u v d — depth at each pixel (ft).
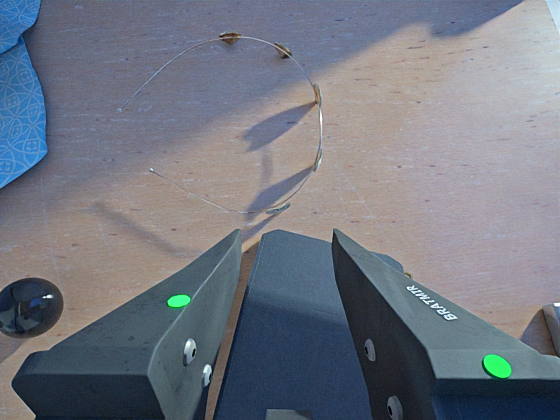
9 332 0.642
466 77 0.949
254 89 0.913
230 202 0.823
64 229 0.790
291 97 0.910
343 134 0.886
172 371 0.270
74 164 0.835
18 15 0.935
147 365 0.228
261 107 0.899
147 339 0.247
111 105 0.884
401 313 0.274
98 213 0.804
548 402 0.224
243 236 0.801
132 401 0.244
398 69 0.948
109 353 0.236
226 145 0.864
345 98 0.916
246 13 0.982
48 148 0.844
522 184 0.865
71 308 0.743
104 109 0.880
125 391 0.236
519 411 0.220
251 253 0.791
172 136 0.866
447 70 0.953
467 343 0.239
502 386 0.221
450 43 0.980
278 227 0.810
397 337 0.277
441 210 0.838
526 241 0.824
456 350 0.232
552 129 0.913
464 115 0.915
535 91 0.945
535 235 0.829
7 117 0.850
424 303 0.288
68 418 0.258
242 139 0.871
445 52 0.970
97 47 0.931
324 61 0.946
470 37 0.988
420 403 0.243
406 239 0.814
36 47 0.924
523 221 0.838
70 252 0.776
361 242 0.808
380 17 0.996
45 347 0.720
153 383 0.234
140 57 0.927
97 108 0.880
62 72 0.905
